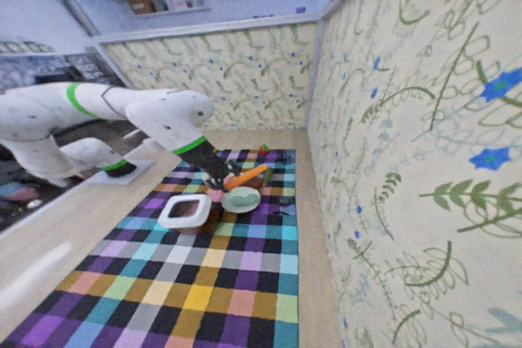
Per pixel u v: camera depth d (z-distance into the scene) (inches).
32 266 20.24
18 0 68.52
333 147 18.87
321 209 23.61
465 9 4.96
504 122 3.93
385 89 8.98
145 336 14.39
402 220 7.19
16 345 14.48
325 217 21.02
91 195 30.49
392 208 7.90
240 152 39.76
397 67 8.04
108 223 24.88
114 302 16.59
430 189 5.86
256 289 16.67
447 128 5.34
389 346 7.63
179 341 13.99
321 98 27.83
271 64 34.92
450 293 4.99
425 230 5.99
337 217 16.18
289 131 47.95
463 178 4.78
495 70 4.15
